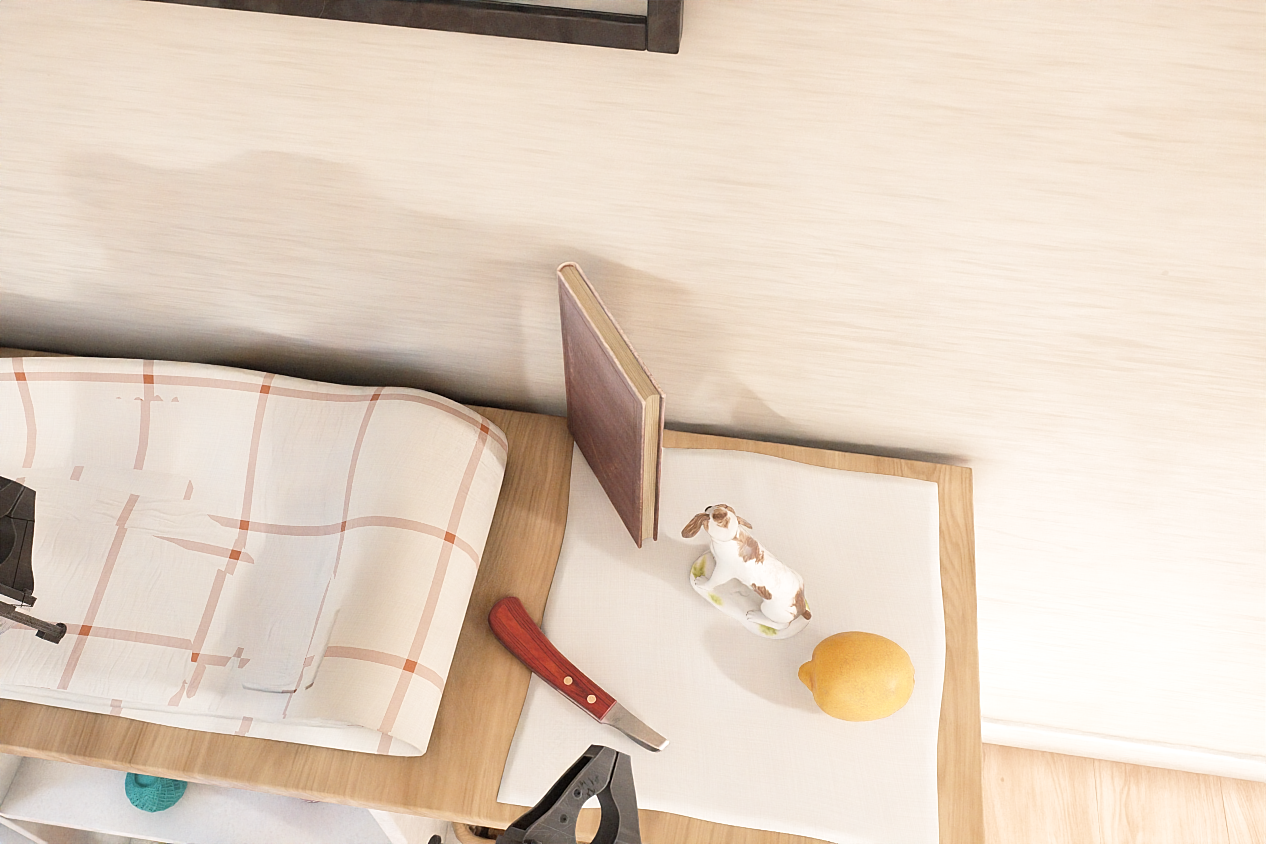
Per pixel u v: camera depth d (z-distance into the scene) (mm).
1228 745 1632
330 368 1146
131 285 1076
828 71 757
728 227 895
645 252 933
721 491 1078
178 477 1053
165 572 1010
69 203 987
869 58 744
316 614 969
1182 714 1563
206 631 982
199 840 1227
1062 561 1259
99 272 1066
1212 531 1163
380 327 1075
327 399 1048
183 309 1097
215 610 992
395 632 902
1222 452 1048
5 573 748
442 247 965
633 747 935
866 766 928
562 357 1073
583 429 1054
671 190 870
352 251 986
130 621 986
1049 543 1230
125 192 964
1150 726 1615
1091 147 778
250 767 922
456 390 1147
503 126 840
